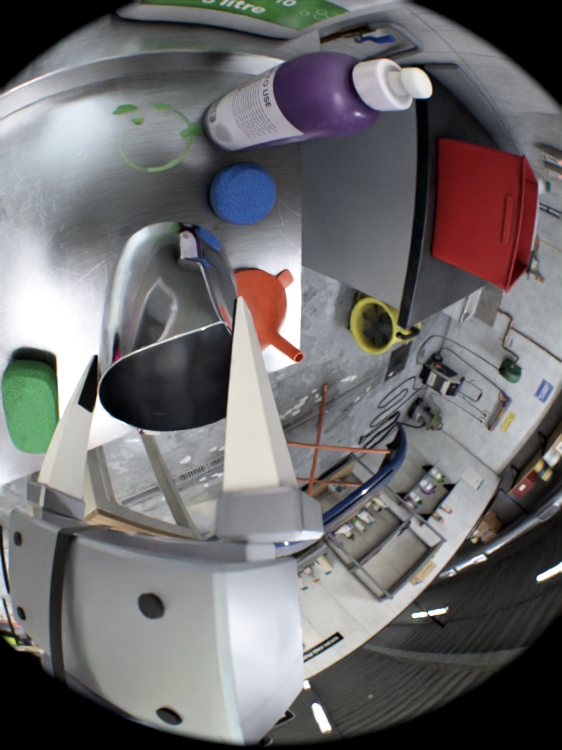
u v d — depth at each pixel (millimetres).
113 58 75
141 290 112
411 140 380
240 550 52
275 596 50
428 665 1505
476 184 341
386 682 1709
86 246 196
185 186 220
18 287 168
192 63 126
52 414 212
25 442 198
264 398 79
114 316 109
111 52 68
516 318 2433
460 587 3613
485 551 2821
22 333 189
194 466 1833
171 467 1707
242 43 112
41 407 199
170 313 104
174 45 91
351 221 627
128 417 140
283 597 54
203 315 101
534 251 1809
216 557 52
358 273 683
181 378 183
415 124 348
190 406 170
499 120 320
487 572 3058
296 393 2058
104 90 114
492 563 3182
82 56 56
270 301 309
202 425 162
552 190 682
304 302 1644
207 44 102
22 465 237
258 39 113
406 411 4067
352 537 2838
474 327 3056
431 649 1965
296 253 336
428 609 3860
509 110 238
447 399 3824
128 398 148
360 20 134
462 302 2686
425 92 68
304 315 1699
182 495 1930
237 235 280
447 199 416
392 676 1803
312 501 62
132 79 121
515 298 2362
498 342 2777
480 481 3128
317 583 2387
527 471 2353
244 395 78
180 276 117
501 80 137
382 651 2811
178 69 132
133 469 1522
